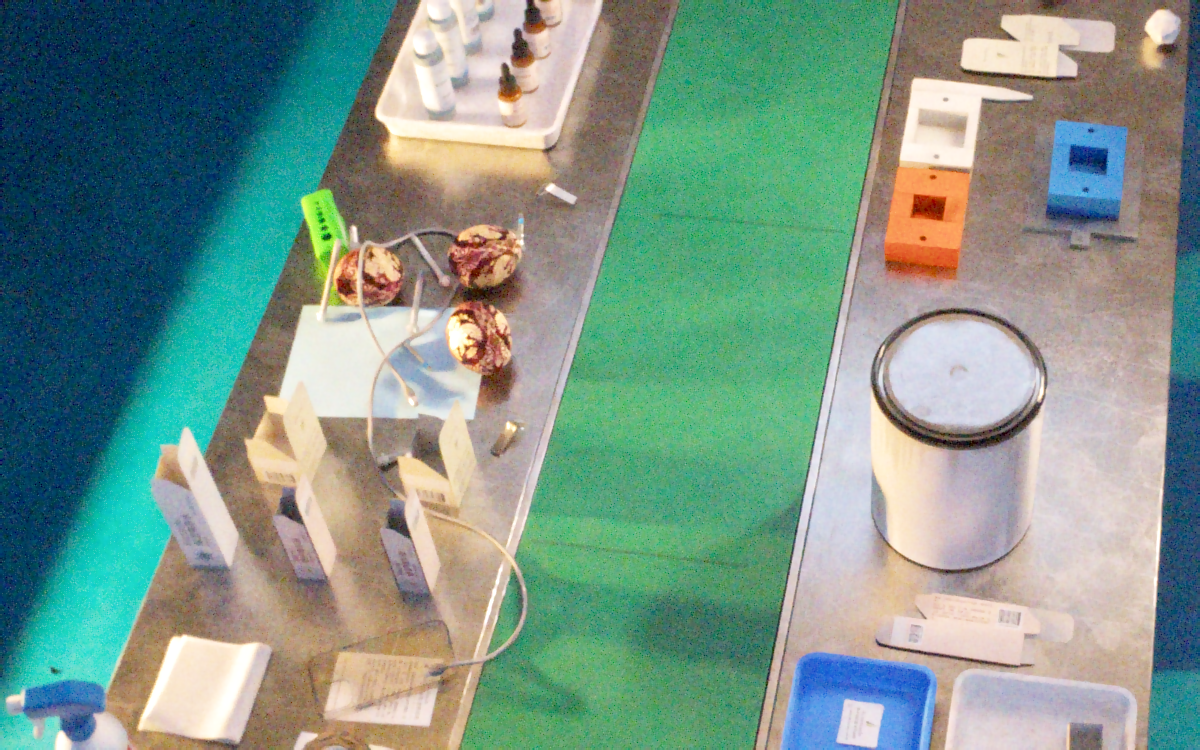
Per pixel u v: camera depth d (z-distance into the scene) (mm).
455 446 2100
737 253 2359
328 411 2230
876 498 2074
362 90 2554
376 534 2125
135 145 3605
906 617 2041
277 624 2058
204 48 3764
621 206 2411
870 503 2132
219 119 3641
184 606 2075
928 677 1970
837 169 2440
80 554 3050
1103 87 2522
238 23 3805
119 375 3270
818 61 2561
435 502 2148
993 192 2413
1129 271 2329
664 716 1980
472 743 1966
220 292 3377
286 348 2289
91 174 3563
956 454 1909
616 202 2417
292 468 2138
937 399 1930
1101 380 2230
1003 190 2415
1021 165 2440
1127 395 2216
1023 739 1952
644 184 2433
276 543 2121
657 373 2250
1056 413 2203
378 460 2171
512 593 2073
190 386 3251
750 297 2316
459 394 2240
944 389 1938
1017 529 2069
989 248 2357
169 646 2045
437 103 2474
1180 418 3161
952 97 2468
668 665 2016
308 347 2289
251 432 2215
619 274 2343
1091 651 2016
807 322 2290
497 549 2110
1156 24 2541
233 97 3676
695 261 2353
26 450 3178
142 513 3095
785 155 2458
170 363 3283
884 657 2018
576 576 2084
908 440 1920
